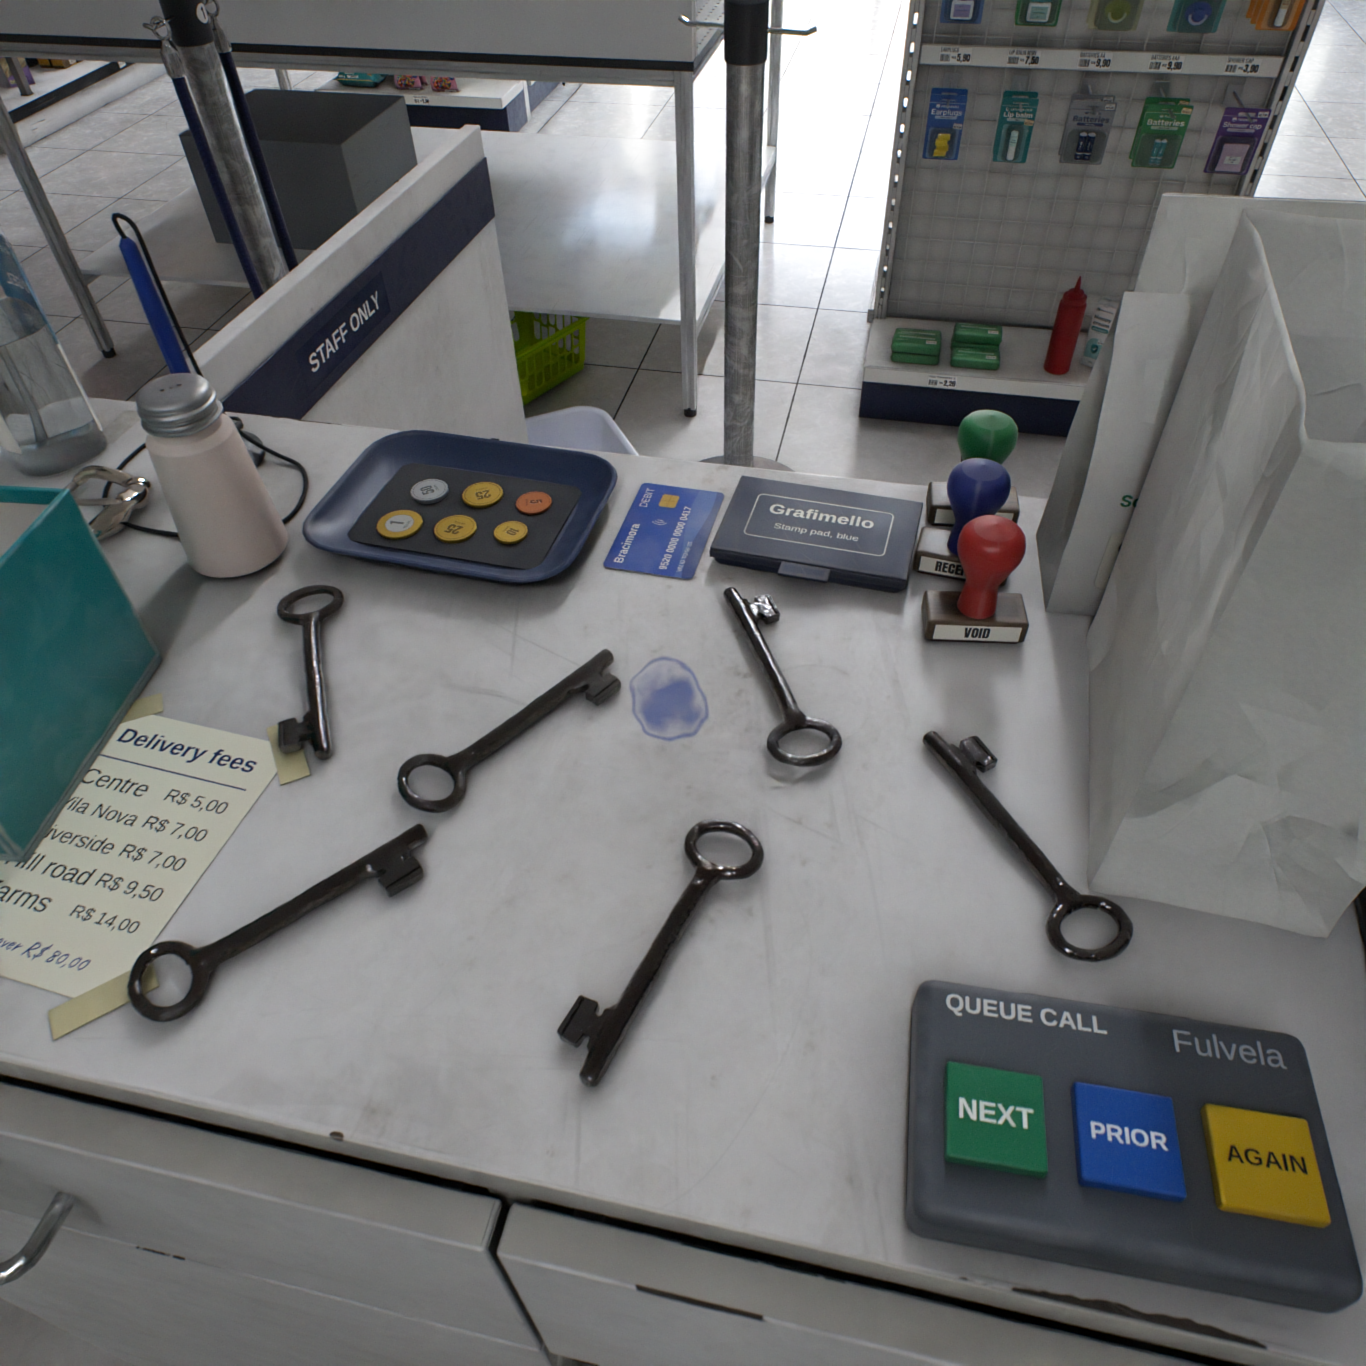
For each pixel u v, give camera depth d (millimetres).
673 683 519
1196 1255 309
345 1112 371
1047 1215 317
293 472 661
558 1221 363
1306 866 391
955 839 449
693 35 1832
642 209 2716
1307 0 1833
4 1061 388
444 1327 483
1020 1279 329
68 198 3466
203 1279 535
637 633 547
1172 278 449
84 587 475
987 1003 366
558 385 2525
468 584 578
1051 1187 322
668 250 2530
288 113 2529
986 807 452
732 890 434
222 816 466
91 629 482
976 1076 343
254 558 575
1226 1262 307
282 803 471
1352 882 386
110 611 494
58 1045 391
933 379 2247
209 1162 380
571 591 572
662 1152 359
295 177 2446
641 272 2446
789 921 423
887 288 2363
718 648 538
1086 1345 334
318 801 472
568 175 2900
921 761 481
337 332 1121
